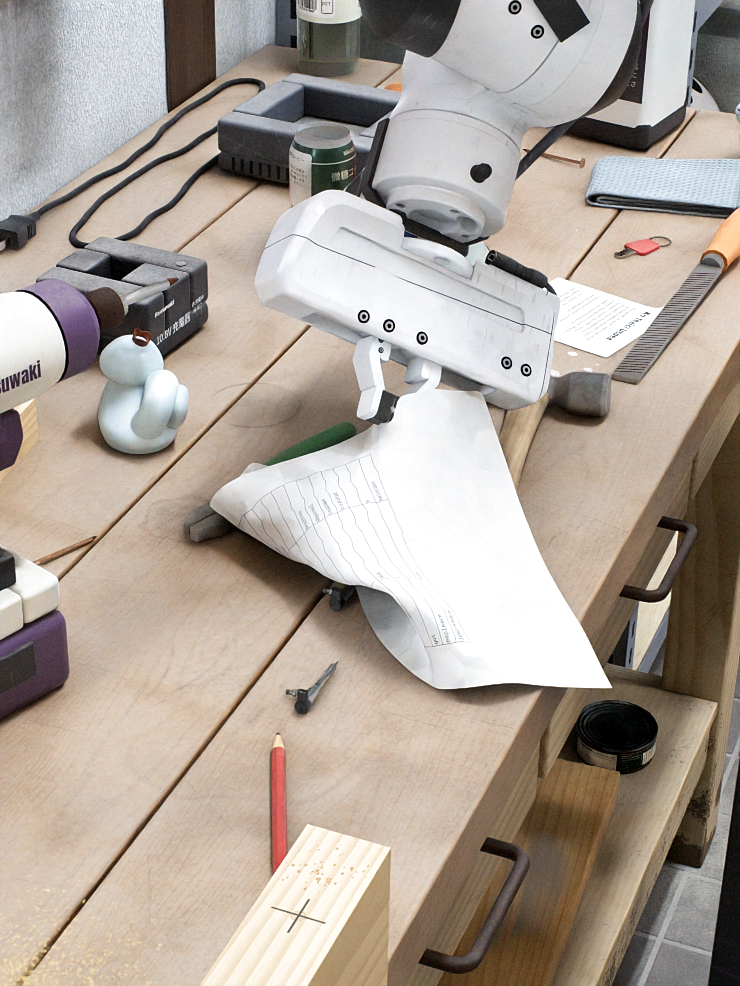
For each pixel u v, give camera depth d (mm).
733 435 2008
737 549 2069
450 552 1197
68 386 1441
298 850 793
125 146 1841
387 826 1035
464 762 1081
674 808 2030
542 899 1845
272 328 1525
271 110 1790
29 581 1095
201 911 980
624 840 1974
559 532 1282
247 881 998
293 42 2128
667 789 2042
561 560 1254
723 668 2146
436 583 1164
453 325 1251
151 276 1470
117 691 1131
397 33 1170
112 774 1068
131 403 1357
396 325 1230
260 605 1206
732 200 1720
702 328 1536
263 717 1112
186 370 1465
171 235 1671
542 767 1333
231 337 1512
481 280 1266
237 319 1538
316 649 1168
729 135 1886
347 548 1173
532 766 1290
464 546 1207
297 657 1161
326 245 1213
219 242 1660
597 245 1666
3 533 1271
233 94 1962
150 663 1154
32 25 1671
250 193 1751
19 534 1271
